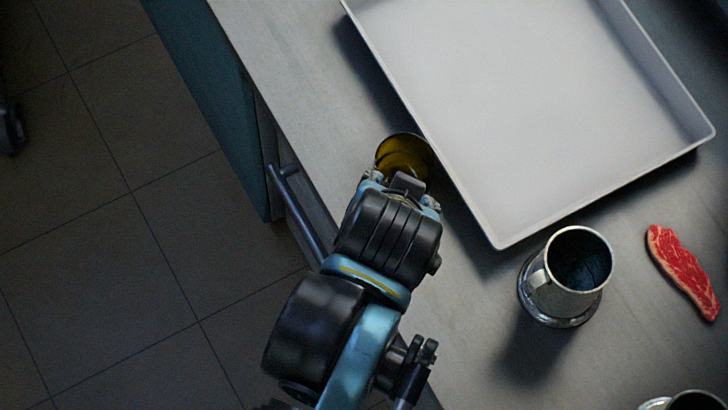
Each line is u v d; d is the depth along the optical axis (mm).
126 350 2271
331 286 902
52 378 2245
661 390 1373
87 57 2497
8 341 2268
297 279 2337
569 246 1388
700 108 1510
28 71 2479
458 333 1388
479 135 1478
